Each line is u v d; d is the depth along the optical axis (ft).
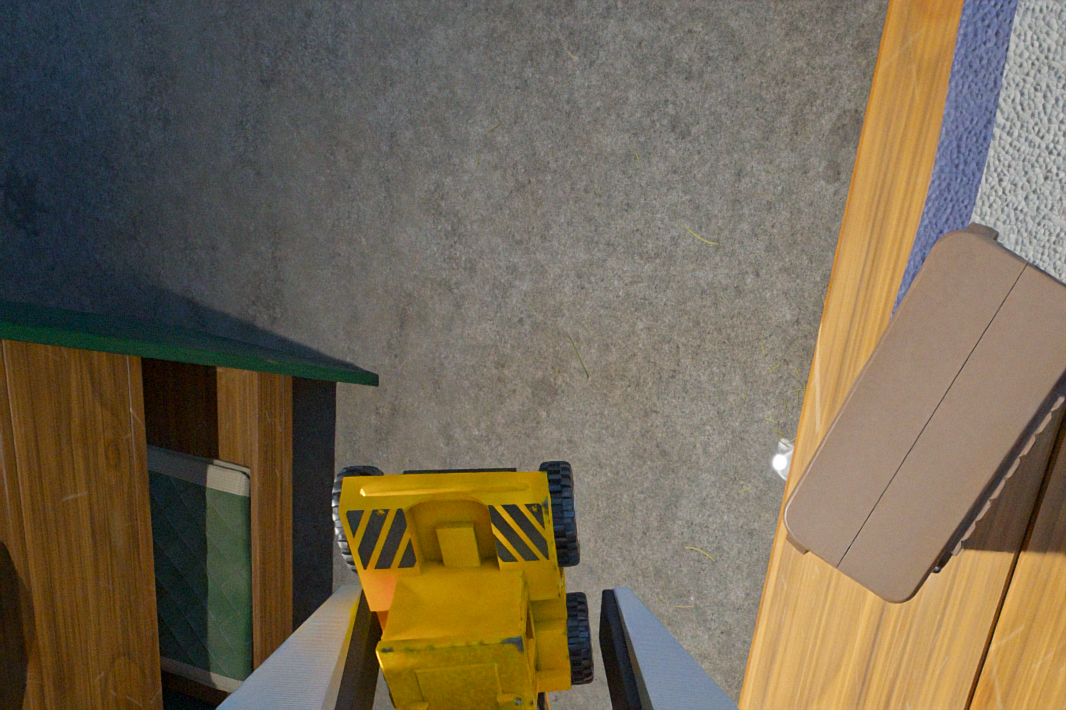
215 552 4.333
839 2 3.484
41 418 3.186
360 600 0.363
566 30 3.806
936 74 1.004
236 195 4.505
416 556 0.323
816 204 3.741
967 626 1.196
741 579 4.381
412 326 4.456
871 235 1.076
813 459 0.749
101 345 3.254
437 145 4.126
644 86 3.787
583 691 4.858
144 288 4.843
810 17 3.529
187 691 4.917
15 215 4.933
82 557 3.491
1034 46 0.966
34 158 4.779
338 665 0.312
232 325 4.757
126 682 3.854
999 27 0.969
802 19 3.539
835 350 1.131
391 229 4.324
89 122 4.613
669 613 4.555
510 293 4.254
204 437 4.330
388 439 4.705
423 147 4.148
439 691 0.308
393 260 4.372
